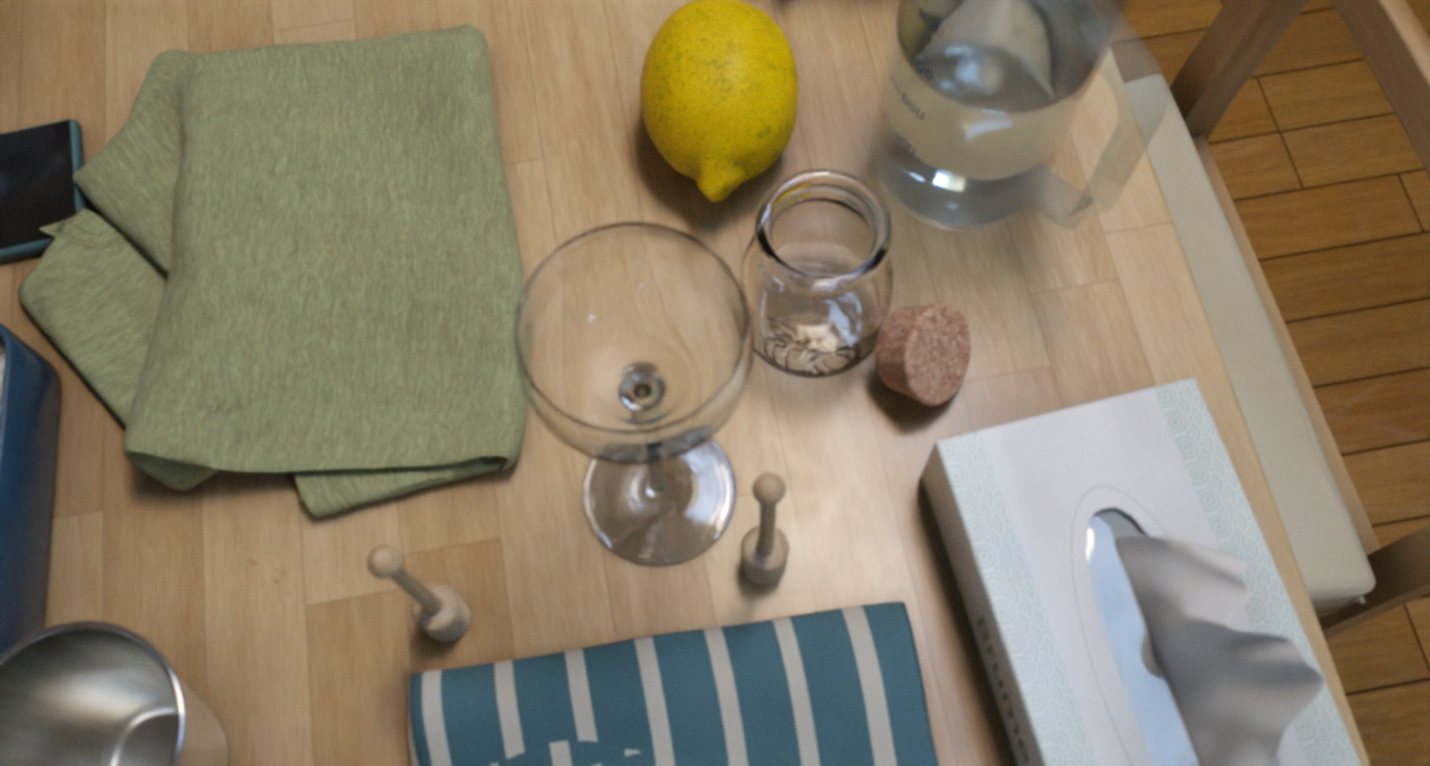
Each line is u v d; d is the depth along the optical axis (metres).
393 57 0.642
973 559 0.507
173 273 0.585
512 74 0.658
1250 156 1.440
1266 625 0.493
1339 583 0.801
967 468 0.519
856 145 0.638
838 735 0.520
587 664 0.530
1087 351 0.594
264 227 0.594
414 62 0.641
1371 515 1.280
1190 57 0.950
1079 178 0.629
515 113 0.649
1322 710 0.480
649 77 0.593
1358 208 1.412
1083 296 0.605
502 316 0.589
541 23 0.670
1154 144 0.924
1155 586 0.488
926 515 0.565
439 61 0.639
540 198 0.630
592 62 0.660
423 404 0.578
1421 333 1.354
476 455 0.557
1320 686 0.428
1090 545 0.509
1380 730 1.201
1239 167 1.435
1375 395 1.328
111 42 0.670
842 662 0.526
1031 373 0.590
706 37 0.580
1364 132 1.450
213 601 0.556
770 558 0.532
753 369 0.593
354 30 0.670
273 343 0.580
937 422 0.582
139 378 0.567
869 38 0.663
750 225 0.622
